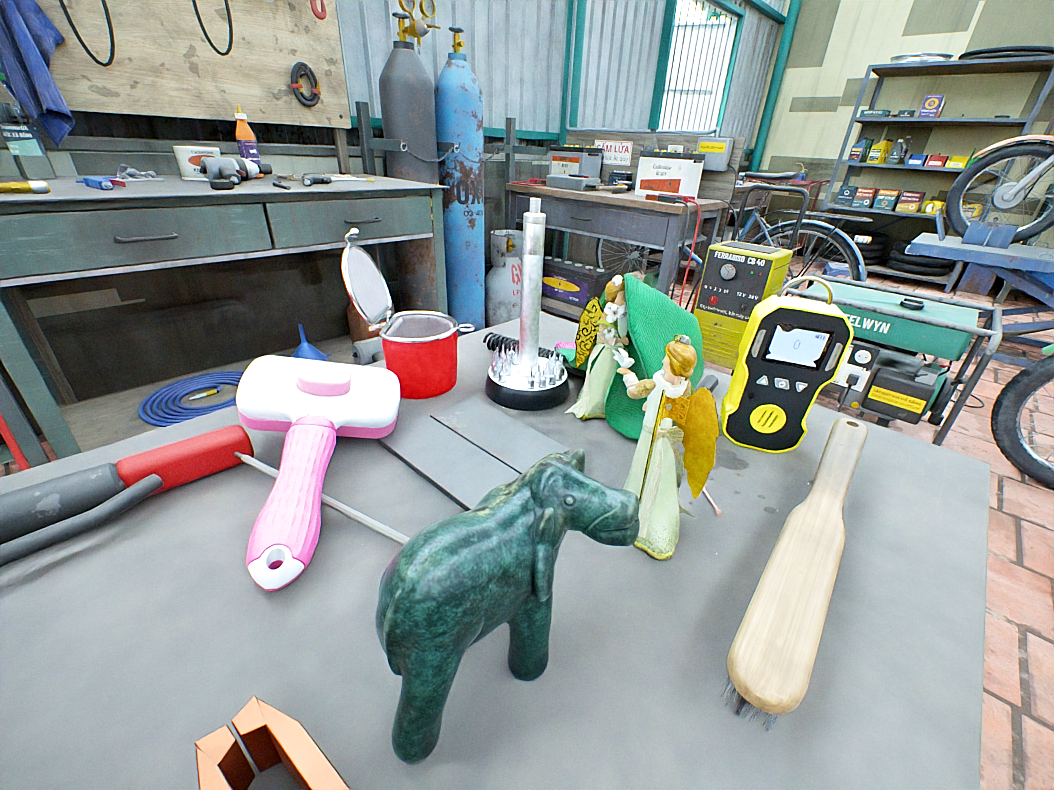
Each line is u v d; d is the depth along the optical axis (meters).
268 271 1.983
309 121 1.775
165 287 1.740
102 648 0.216
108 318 1.651
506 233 2.613
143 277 1.682
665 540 0.278
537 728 0.195
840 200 4.586
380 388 0.368
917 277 4.225
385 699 0.202
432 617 0.162
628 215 2.172
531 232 0.380
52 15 1.240
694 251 4.006
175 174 1.645
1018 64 3.545
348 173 1.967
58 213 0.991
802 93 4.846
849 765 0.189
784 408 0.366
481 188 2.197
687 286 3.900
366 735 0.190
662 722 0.200
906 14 4.156
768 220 5.457
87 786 0.171
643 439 0.279
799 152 5.033
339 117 1.847
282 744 0.161
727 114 4.690
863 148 4.238
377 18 2.013
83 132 1.497
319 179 1.501
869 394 1.782
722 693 0.212
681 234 2.217
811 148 4.949
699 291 2.159
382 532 0.277
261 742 0.170
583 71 3.011
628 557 0.280
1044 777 0.861
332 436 0.317
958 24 3.969
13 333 1.005
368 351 1.843
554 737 0.193
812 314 0.329
